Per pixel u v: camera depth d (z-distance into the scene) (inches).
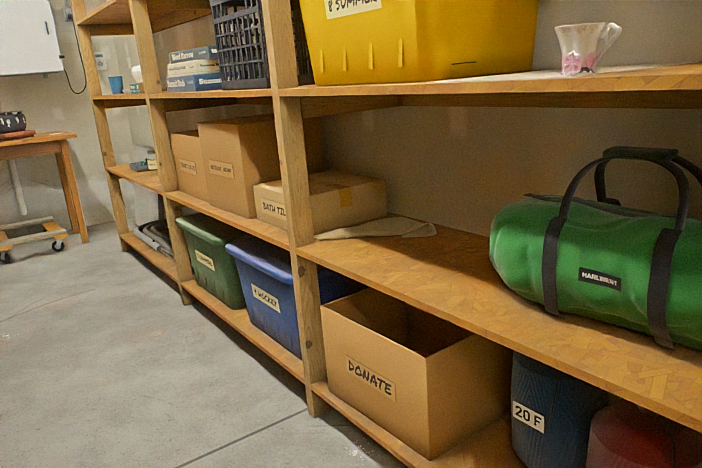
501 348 55.23
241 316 86.55
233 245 80.23
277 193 68.34
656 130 43.08
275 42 55.54
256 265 72.13
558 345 36.58
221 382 77.29
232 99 102.58
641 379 32.12
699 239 31.83
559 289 38.72
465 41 42.43
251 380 77.18
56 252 146.74
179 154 94.28
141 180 113.60
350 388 60.33
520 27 45.48
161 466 61.27
